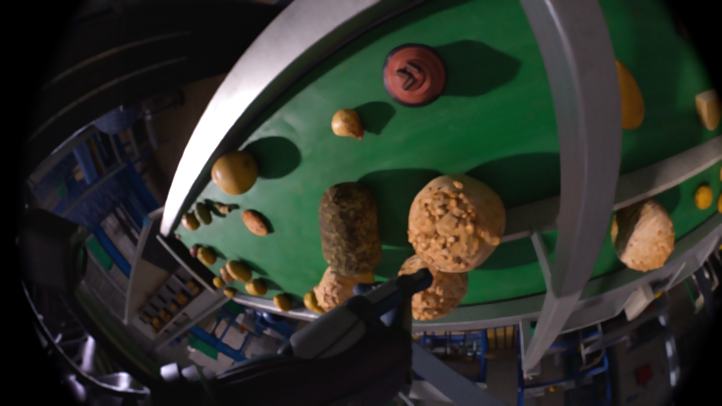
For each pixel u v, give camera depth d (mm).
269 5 438
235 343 6116
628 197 137
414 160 263
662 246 88
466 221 170
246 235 526
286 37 153
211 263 720
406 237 356
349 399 55
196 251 755
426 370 1214
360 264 292
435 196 192
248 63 176
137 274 1053
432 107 215
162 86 304
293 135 284
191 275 1469
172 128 1486
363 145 268
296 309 751
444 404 2511
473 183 192
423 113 222
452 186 190
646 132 110
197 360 4466
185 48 291
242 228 508
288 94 244
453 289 259
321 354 65
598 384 1945
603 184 55
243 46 483
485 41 151
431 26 157
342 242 273
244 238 543
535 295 386
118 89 173
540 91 162
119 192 1376
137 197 1605
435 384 1090
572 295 102
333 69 212
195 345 2213
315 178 325
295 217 404
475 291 412
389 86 176
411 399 4689
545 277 170
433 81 155
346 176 308
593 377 857
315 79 224
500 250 319
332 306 343
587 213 66
